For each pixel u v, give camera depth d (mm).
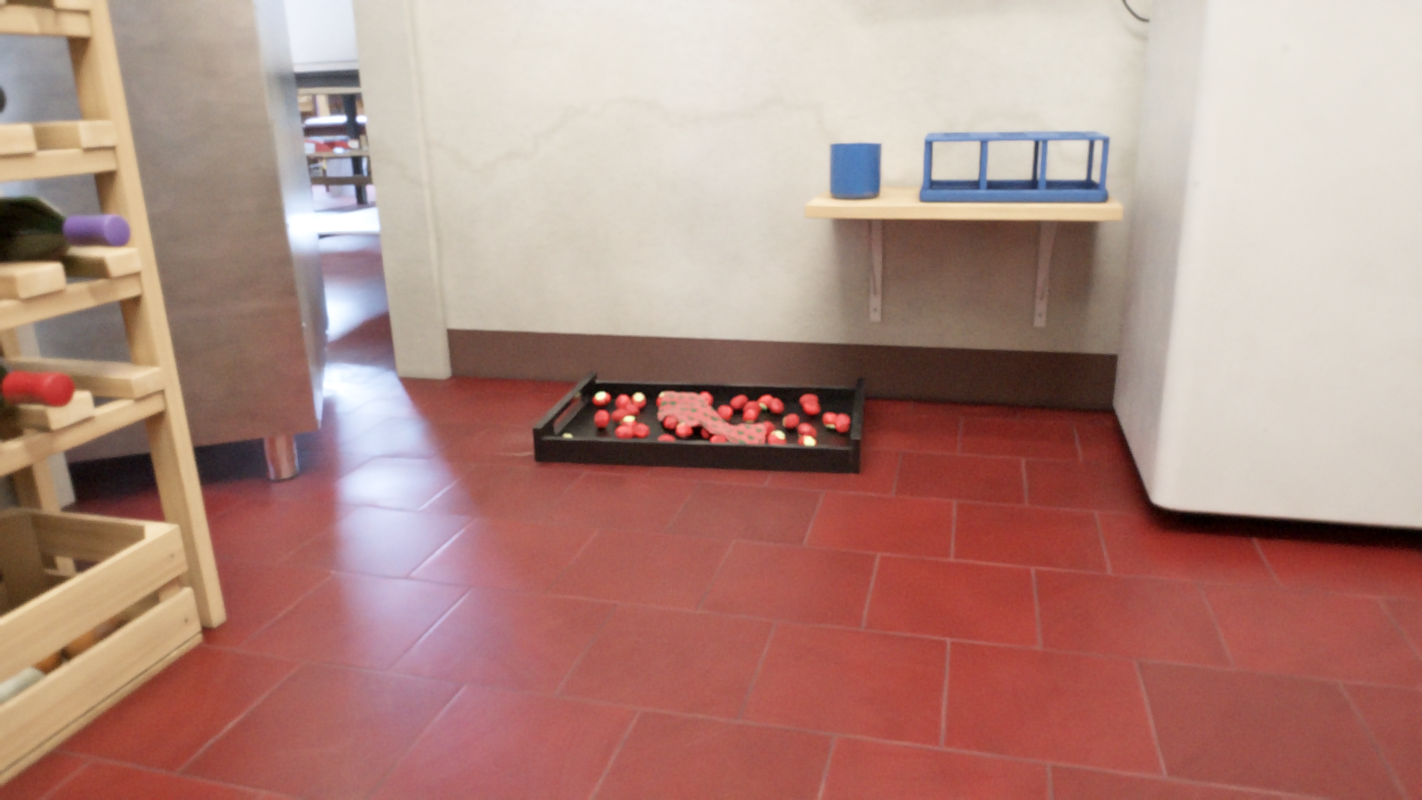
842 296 1938
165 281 1470
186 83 1408
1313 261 1195
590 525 1434
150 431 1109
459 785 899
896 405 1929
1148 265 1472
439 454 1734
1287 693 997
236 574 1312
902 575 1263
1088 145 1664
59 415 958
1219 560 1277
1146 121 1553
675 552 1344
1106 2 1668
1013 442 1715
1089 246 1793
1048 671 1048
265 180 1478
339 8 2644
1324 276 1197
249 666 1097
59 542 1154
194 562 1152
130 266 1031
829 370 1989
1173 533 1356
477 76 1994
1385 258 1174
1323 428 1249
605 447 1655
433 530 1431
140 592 1059
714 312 2016
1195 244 1228
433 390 2111
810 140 1864
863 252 1902
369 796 888
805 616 1172
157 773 923
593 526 1431
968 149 1796
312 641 1145
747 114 1879
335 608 1219
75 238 953
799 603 1202
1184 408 1287
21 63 1334
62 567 1221
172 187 1439
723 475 1606
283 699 1035
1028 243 1819
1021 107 1752
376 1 1969
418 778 910
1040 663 1063
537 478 1614
